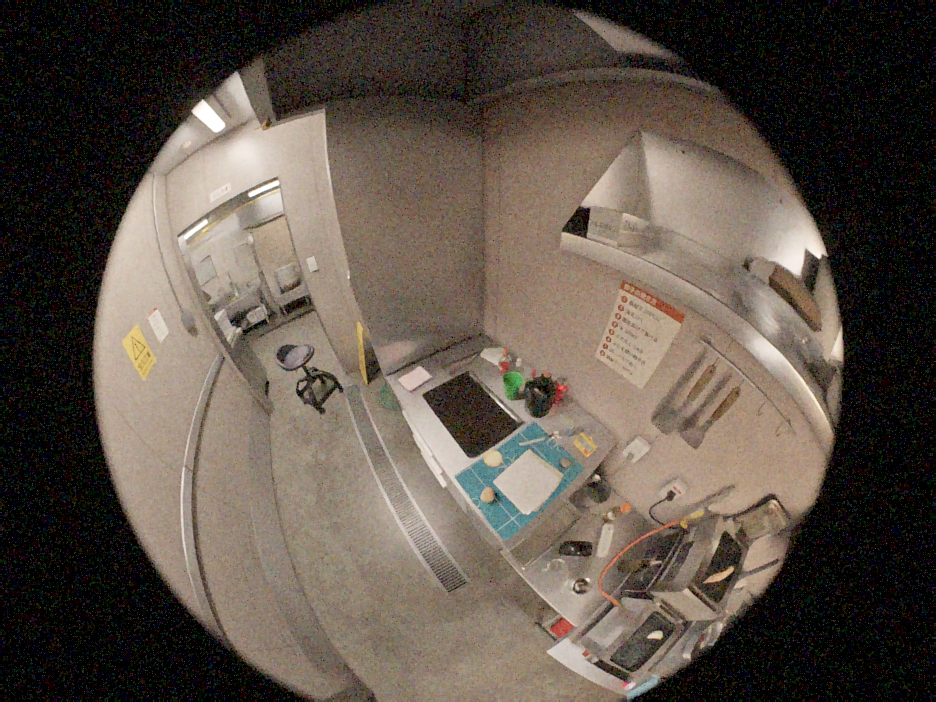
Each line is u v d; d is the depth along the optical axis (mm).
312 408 1864
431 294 954
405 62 259
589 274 605
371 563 943
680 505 506
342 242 619
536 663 386
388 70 269
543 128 415
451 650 516
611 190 300
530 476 662
